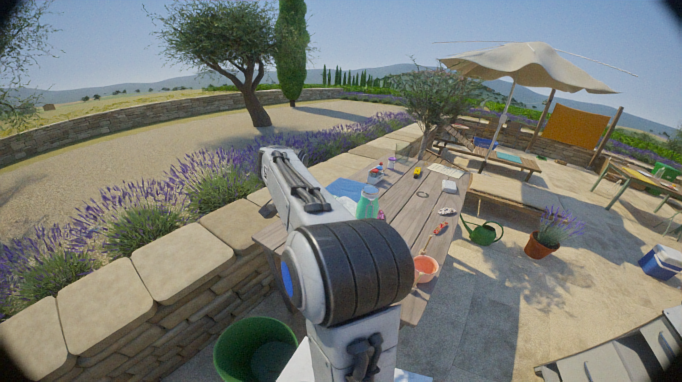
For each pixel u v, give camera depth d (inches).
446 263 60.98
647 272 45.41
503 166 143.82
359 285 3.51
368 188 24.91
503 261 60.76
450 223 31.70
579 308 40.93
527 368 29.70
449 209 34.36
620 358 14.33
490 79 110.11
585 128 144.47
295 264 3.84
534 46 63.85
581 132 148.18
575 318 38.44
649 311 32.71
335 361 3.57
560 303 43.73
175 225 58.63
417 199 38.04
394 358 4.24
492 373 30.31
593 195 107.16
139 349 21.68
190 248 34.59
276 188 7.85
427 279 20.24
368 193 24.31
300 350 16.93
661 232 67.27
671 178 97.78
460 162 144.74
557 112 153.75
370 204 24.89
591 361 18.44
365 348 3.51
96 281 24.23
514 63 65.46
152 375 23.93
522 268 57.41
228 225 41.26
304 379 14.31
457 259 62.42
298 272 3.69
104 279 25.00
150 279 27.18
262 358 34.20
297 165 9.18
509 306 45.47
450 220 32.42
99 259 47.48
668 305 31.59
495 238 71.42
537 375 27.66
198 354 32.72
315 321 3.58
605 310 38.13
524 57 62.41
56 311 17.42
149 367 23.50
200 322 31.82
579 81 53.58
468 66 99.05
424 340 39.21
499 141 201.76
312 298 3.41
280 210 7.37
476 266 59.42
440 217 33.12
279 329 32.54
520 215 85.45
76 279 36.41
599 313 37.83
